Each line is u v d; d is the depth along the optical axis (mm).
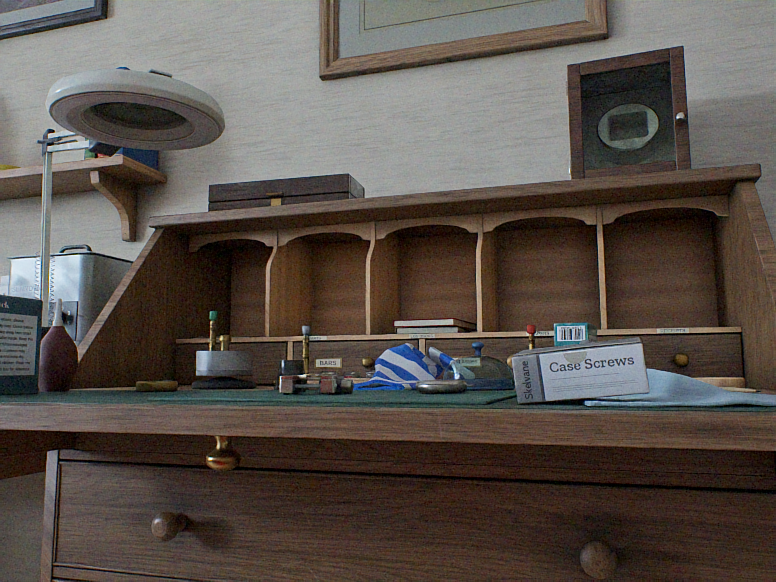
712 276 1121
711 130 1179
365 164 1375
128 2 1616
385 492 789
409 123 1356
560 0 1281
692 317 1123
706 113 1185
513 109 1293
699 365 942
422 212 1089
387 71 1384
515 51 1300
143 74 679
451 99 1334
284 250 1229
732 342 933
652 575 693
